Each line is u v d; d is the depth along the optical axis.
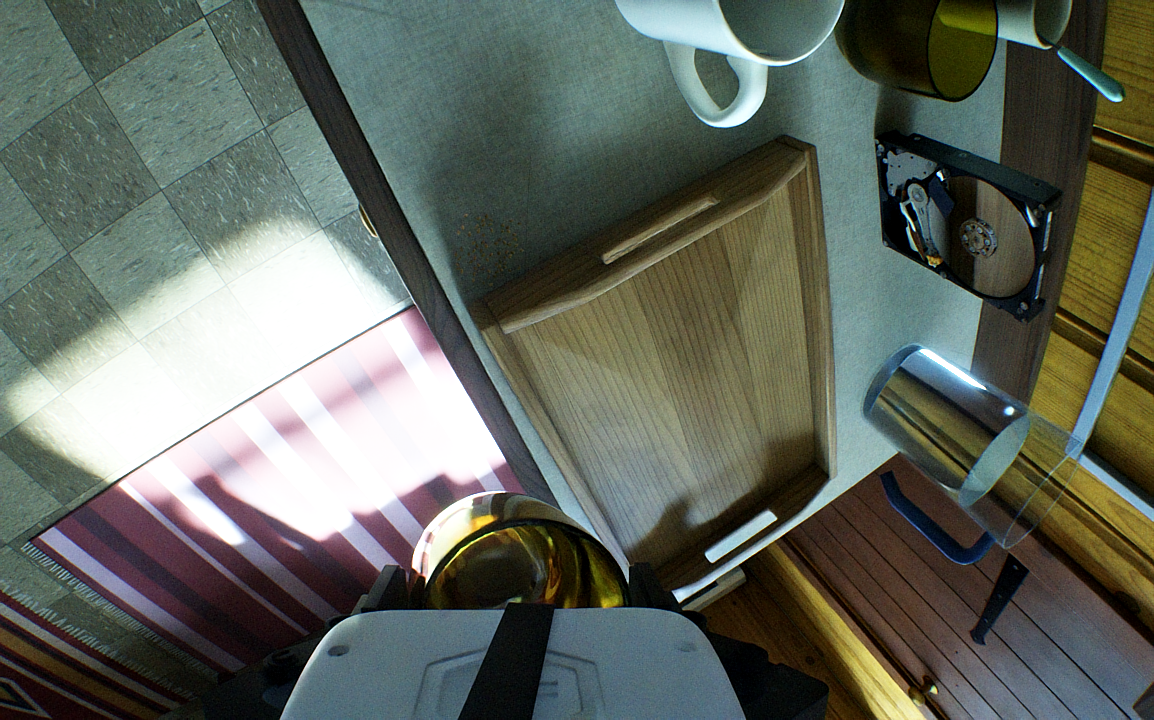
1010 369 0.606
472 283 0.348
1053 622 0.725
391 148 0.288
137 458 1.208
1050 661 0.760
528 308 0.330
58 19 0.735
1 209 0.836
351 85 0.264
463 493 1.667
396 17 0.255
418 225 0.316
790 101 0.367
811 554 1.594
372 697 0.112
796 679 0.152
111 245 0.970
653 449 0.478
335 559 1.604
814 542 1.531
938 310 0.572
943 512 0.904
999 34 0.338
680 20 0.247
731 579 2.243
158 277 1.043
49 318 0.974
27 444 1.066
